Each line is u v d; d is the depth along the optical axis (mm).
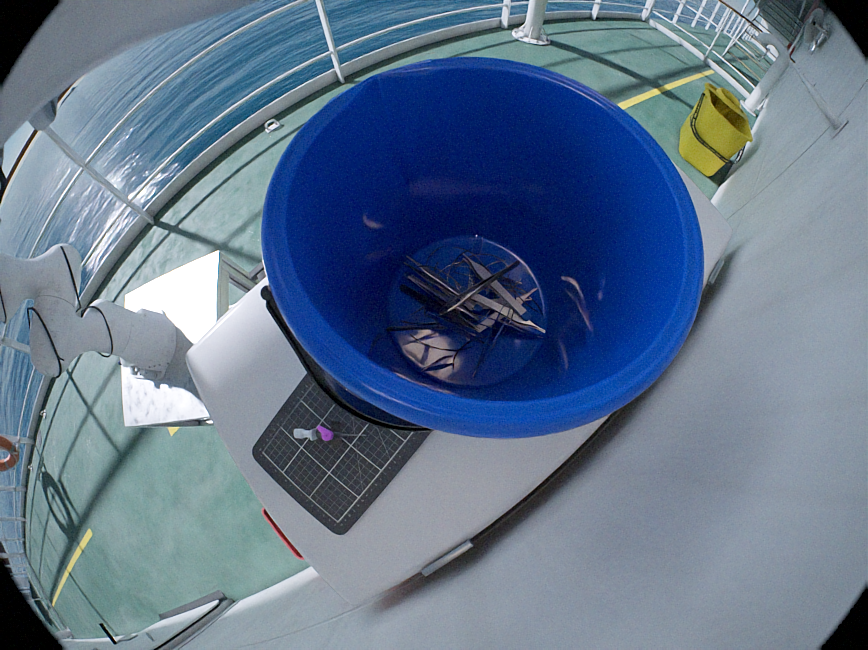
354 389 124
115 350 391
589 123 194
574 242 301
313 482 349
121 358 453
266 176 1218
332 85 1400
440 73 188
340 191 220
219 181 1232
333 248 225
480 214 377
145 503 818
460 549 323
